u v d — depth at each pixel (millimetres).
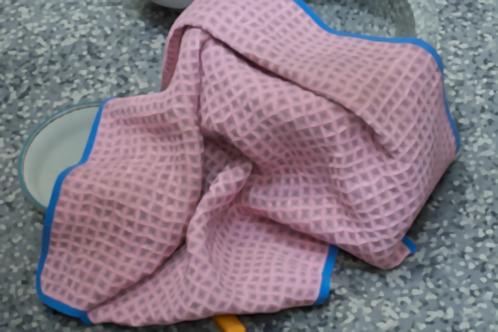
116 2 964
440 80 773
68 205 765
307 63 755
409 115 746
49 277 775
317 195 771
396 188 744
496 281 771
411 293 770
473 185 823
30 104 898
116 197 762
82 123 845
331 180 760
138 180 768
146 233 764
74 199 765
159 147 790
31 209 833
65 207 765
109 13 957
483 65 895
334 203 768
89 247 771
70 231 769
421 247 793
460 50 906
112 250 768
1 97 905
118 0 966
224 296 741
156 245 766
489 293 766
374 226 752
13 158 865
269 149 762
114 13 956
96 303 761
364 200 747
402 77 752
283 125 746
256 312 768
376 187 745
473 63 897
